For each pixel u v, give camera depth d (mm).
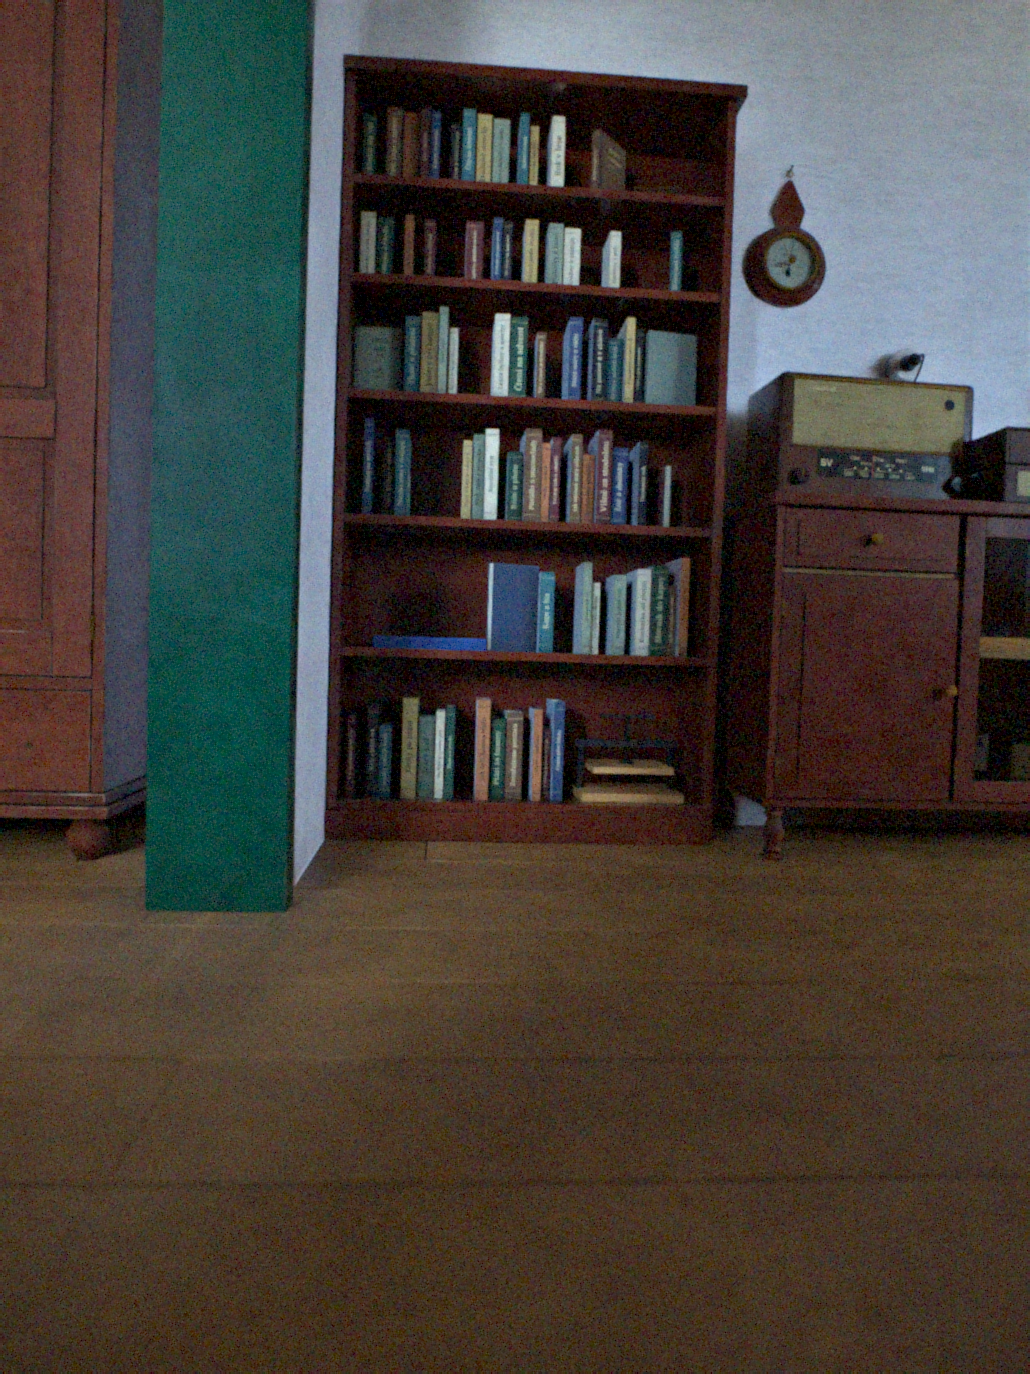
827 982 1277
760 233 2408
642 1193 761
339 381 2076
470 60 2337
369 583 2359
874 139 2419
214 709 1506
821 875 1914
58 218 1765
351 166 2058
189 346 1479
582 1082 958
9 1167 766
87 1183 748
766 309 2417
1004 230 2454
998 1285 655
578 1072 980
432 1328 600
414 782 2175
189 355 1480
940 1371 573
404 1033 1066
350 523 2116
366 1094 917
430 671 2379
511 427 2325
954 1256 687
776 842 2047
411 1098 912
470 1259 671
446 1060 999
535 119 2217
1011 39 2434
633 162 2361
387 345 2179
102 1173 763
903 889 1814
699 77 2380
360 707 2370
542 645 2203
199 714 1504
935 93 2425
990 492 2119
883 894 1771
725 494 2430
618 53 2363
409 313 2272
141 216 1921
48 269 1767
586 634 2190
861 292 2433
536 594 2230
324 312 1874
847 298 2431
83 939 1358
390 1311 614
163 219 1468
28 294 1762
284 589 1505
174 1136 825
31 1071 938
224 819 1514
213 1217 709
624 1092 938
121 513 1865
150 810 1505
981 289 2456
